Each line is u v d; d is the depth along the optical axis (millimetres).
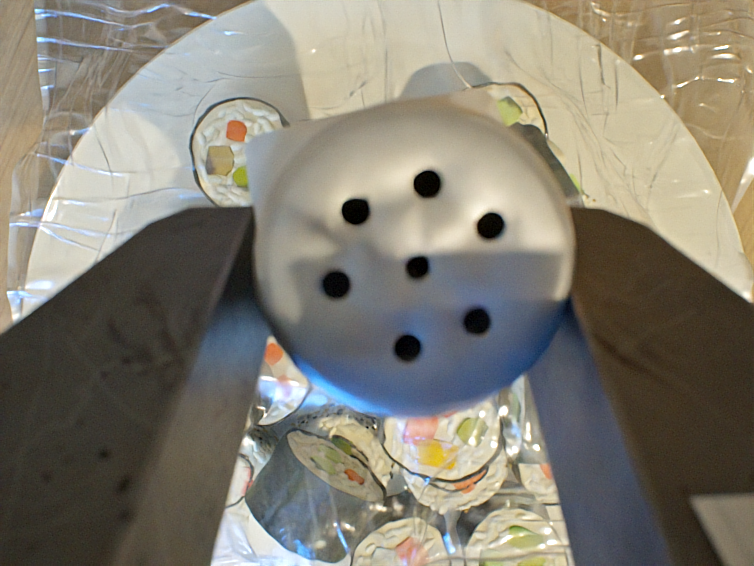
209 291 78
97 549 50
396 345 123
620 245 86
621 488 59
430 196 167
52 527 52
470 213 74
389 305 75
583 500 71
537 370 93
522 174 73
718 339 70
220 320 78
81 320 74
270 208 74
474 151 73
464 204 74
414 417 79
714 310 74
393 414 78
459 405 78
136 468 57
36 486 55
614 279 79
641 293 77
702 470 55
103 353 69
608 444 63
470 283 75
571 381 76
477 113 73
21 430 61
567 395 77
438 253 75
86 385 65
